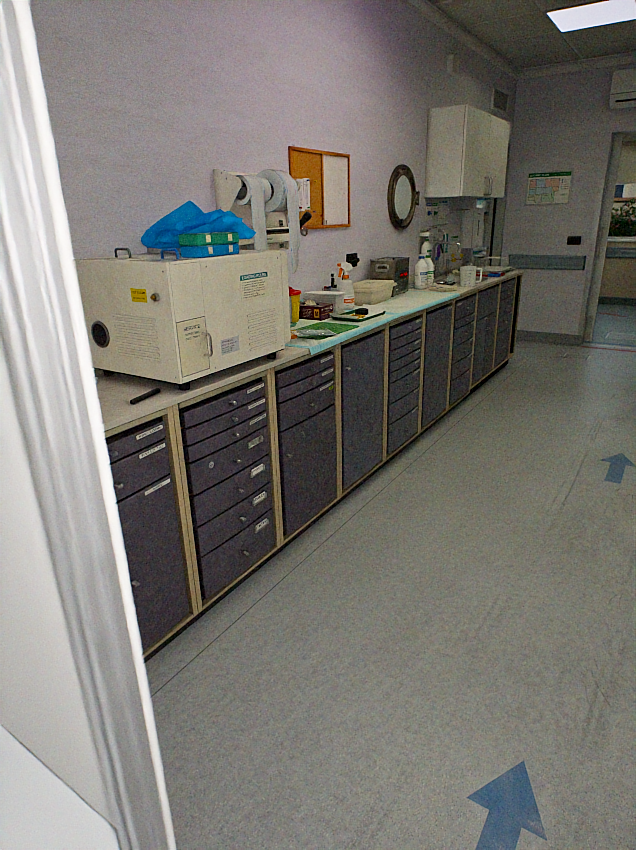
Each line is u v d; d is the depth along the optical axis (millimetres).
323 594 2193
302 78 2766
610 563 2338
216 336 1805
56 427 343
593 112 5355
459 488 3003
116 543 398
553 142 5614
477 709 1670
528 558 2386
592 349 5873
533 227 5958
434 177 4133
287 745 1572
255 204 2356
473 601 2132
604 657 1851
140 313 1706
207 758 1540
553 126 5571
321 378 2403
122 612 415
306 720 1648
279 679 1796
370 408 2861
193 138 2253
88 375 355
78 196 1881
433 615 2064
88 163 1890
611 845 1305
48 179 313
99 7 1828
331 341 2405
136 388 1801
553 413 4067
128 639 425
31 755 668
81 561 376
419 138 3980
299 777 1482
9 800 617
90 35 1819
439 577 2277
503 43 4702
